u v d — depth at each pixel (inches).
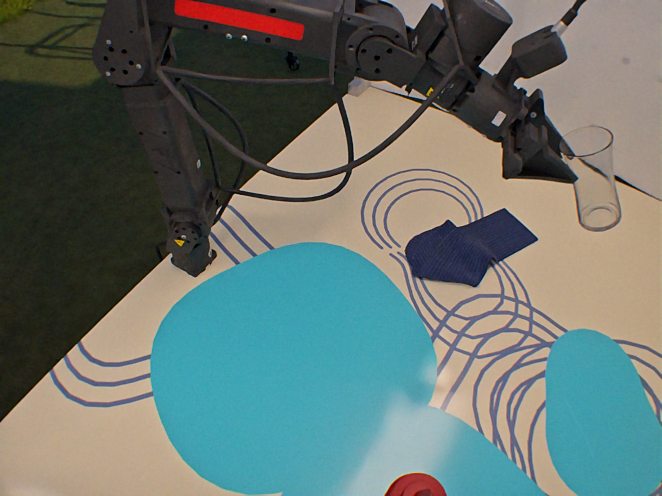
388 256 29.21
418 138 37.13
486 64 35.30
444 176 34.16
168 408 22.70
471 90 17.45
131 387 23.36
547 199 32.76
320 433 22.04
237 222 31.01
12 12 124.13
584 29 28.74
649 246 29.90
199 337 25.40
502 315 26.39
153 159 21.52
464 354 24.80
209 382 23.69
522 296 27.25
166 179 22.47
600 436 21.50
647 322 25.88
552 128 19.05
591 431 21.71
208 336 25.45
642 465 20.32
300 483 20.47
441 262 28.21
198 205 23.99
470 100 17.37
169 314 26.33
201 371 24.08
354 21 15.75
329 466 20.99
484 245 29.44
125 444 21.38
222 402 22.99
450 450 21.42
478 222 30.96
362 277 28.15
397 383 23.74
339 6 15.94
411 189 33.20
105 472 20.42
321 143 36.54
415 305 26.86
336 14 15.61
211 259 28.56
